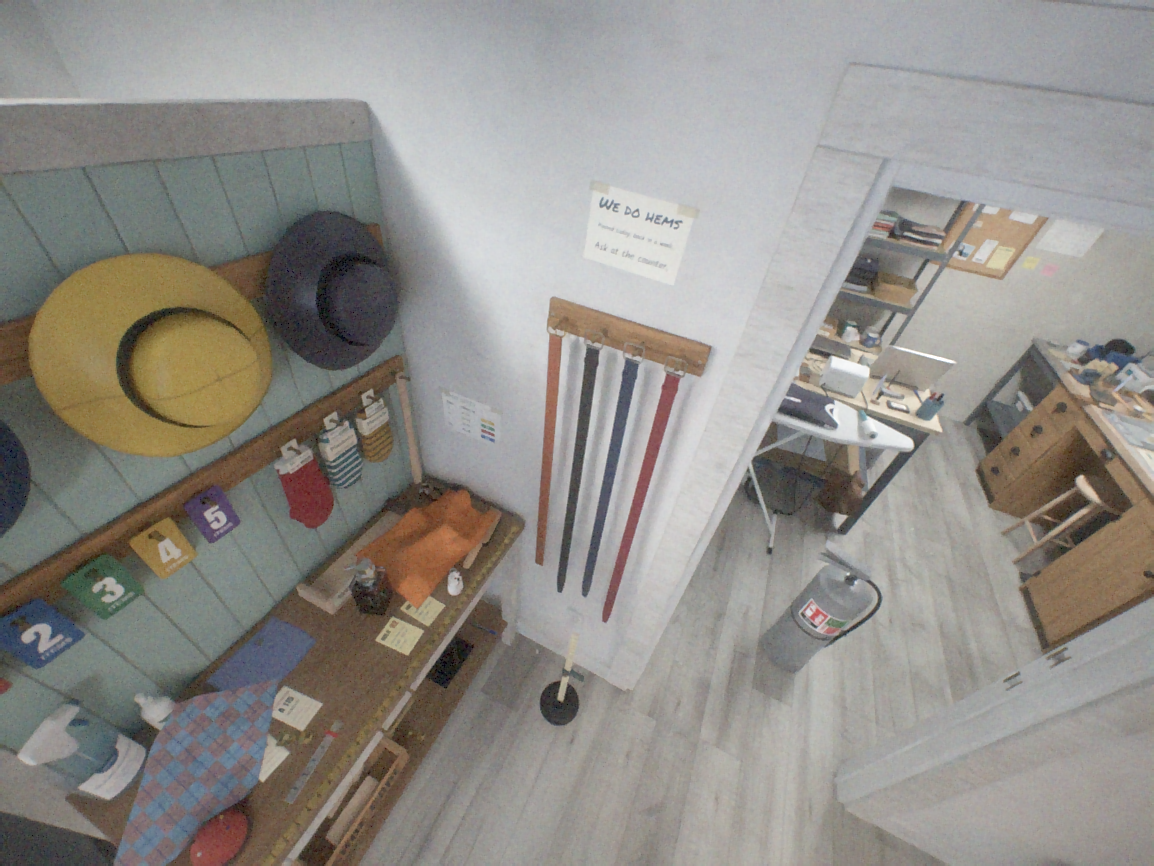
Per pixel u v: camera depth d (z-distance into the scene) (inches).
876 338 141.65
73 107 22.60
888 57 23.24
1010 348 140.76
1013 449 121.54
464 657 69.15
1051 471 113.21
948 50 22.28
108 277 24.92
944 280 138.07
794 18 23.86
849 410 88.09
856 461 113.17
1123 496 97.54
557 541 60.98
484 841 60.20
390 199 41.07
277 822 34.81
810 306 30.72
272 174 32.26
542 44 29.30
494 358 46.79
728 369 35.89
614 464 45.58
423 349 50.59
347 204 38.51
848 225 27.31
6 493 21.52
